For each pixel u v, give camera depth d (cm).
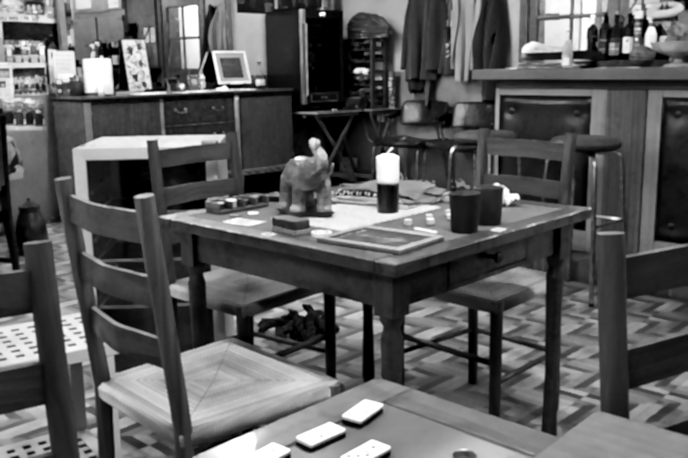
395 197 204.6
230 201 212.5
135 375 177.8
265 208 218.6
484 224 190.2
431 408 89.8
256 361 185.3
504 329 345.7
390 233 180.1
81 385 225.5
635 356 105.9
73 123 571.8
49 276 102.6
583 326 348.1
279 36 710.4
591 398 273.5
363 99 728.3
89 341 171.2
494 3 649.5
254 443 82.1
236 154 272.6
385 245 168.1
